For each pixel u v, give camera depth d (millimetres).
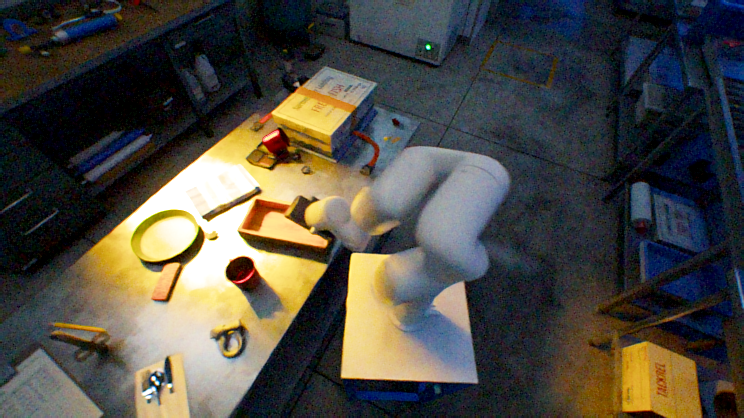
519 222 2232
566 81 3362
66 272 936
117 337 839
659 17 4500
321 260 1004
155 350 826
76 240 1964
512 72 3409
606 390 1629
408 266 541
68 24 1777
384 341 868
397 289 538
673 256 1784
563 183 2479
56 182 1703
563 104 3110
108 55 1656
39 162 1602
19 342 820
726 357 1761
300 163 1247
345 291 1623
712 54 1882
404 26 3162
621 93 2926
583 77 3429
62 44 1648
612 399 1406
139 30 1781
